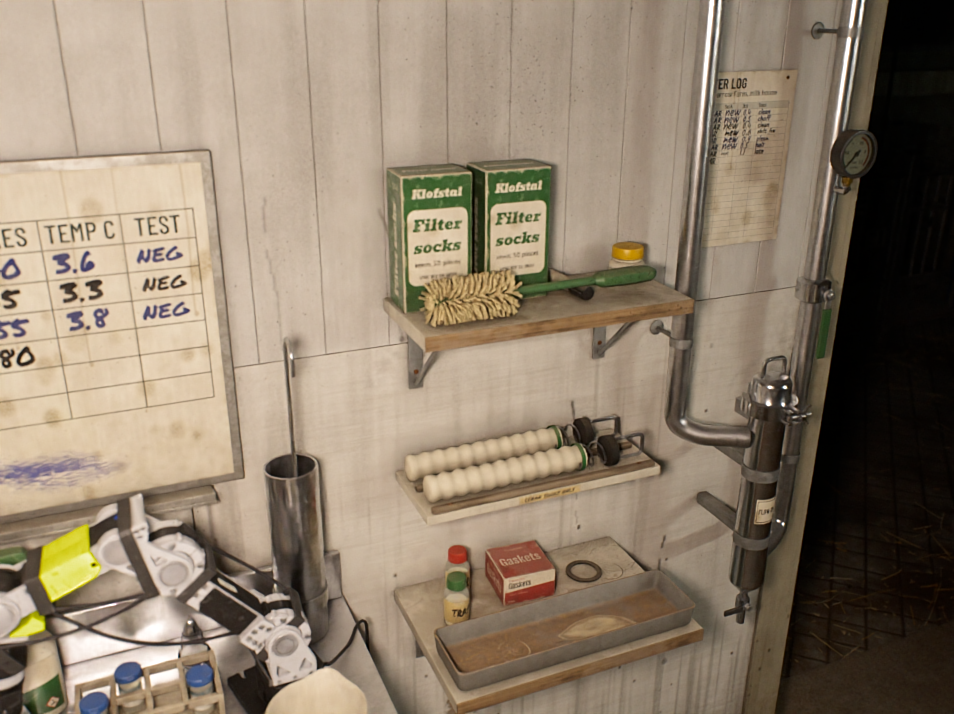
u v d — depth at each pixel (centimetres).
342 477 146.6
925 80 691.1
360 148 129.1
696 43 136.9
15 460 123.5
